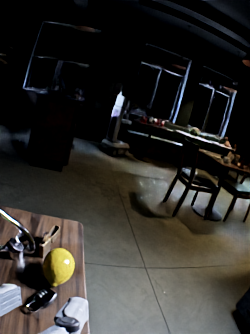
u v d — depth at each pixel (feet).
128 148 14.740
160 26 14.456
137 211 7.860
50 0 12.379
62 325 0.260
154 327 3.251
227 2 7.586
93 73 15.068
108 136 14.227
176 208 8.145
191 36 14.648
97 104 15.590
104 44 14.477
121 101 13.460
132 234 6.355
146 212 7.959
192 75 16.246
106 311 3.454
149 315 3.548
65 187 8.121
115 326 3.137
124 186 9.812
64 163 9.233
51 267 1.134
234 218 9.321
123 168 12.259
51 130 8.713
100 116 16.201
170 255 5.735
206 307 3.914
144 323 3.323
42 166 9.210
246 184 17.058
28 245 1.354
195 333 3.149
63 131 8.815
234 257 6.134
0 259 1.200
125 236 6.165
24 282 1.105
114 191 9.015
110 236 5.977
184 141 8.430
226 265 5.659
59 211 6.452
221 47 14.517
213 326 3.335
